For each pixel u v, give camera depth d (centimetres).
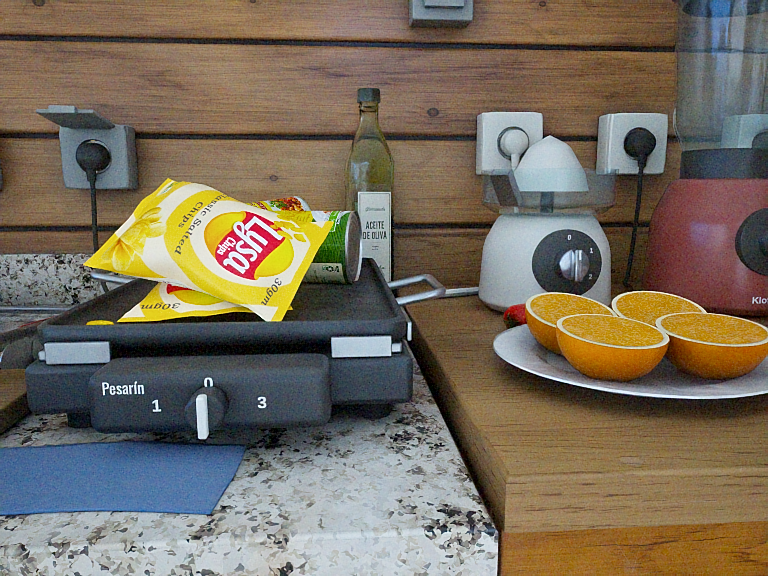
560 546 34.6
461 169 86.6
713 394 36.6
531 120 81.9
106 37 80.5
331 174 85.2
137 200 83.6
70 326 38.3
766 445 32.9
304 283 60.4
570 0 84.0
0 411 38.9
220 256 43.6
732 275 63.3
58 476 33.4
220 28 80.9
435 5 77.6
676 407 38.6
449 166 86.4
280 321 39.5
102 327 38.4
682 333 40.8
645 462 30.9
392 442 38.1
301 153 84.4
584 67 85.7
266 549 27.8
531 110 86.1
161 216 45.2
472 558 28.8
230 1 80.4
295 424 35.3
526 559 34.5
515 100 85.6
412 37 83.1
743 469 30.5
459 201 87.3
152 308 44.2
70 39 80.2
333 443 37.9
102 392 34.0
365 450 36.9
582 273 59.3
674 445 32.9
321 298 52.5
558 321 42.7
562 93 86.0
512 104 85.7
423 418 42.0
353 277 61.7
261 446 37.5
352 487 32.4
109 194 83.2
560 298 50.3
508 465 30.6
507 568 34.5
